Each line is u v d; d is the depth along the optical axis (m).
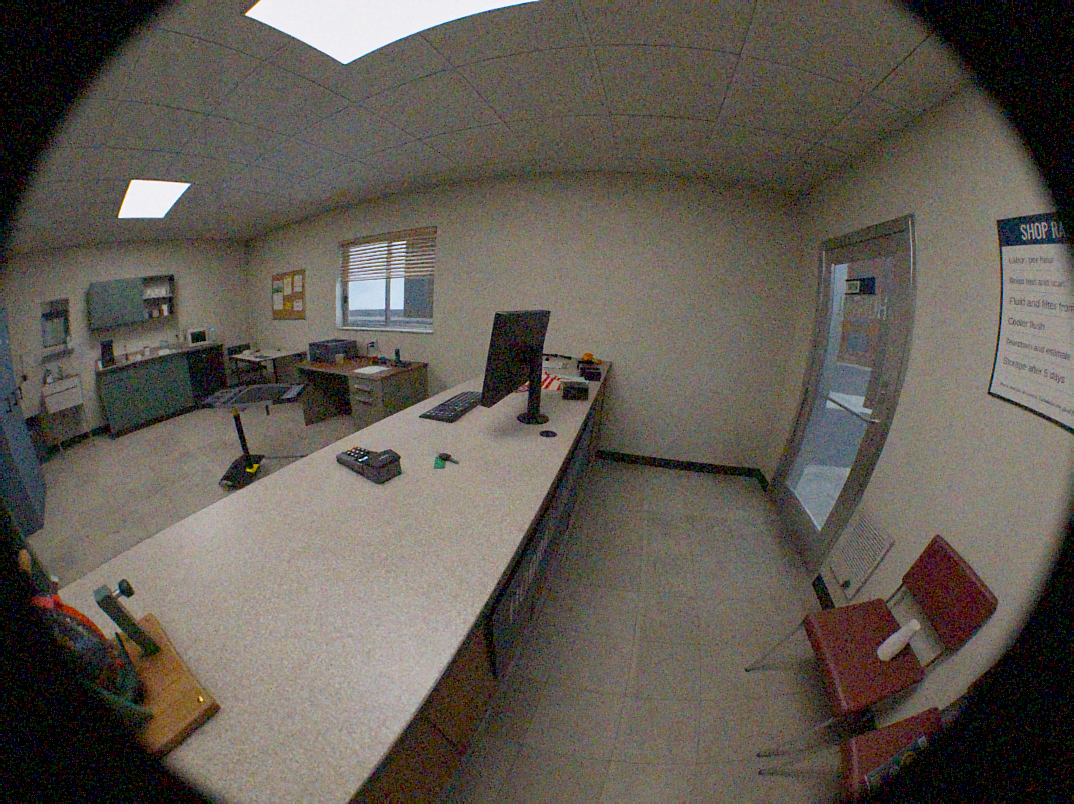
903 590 0.518
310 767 0.092
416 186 2.567
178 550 0.321
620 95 1.104
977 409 0.409
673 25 0.537
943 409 0.589
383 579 0.431
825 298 1.577
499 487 0.753
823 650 0.476
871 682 0.270
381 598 0.391
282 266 3.444
